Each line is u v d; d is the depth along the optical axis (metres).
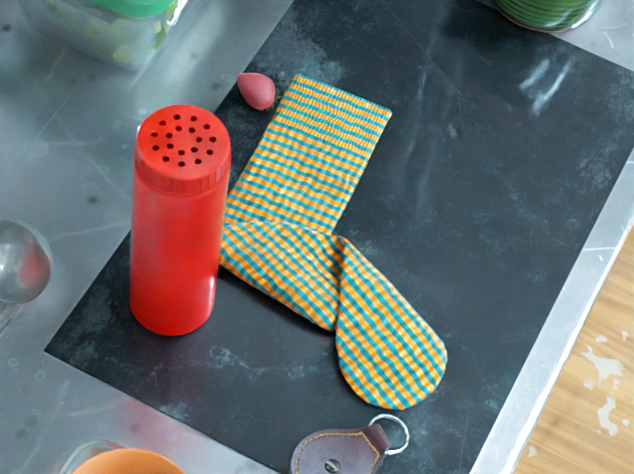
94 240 1.010
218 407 0.955
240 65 1.101
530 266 1.036
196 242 0.893
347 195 1.046
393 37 1.129
